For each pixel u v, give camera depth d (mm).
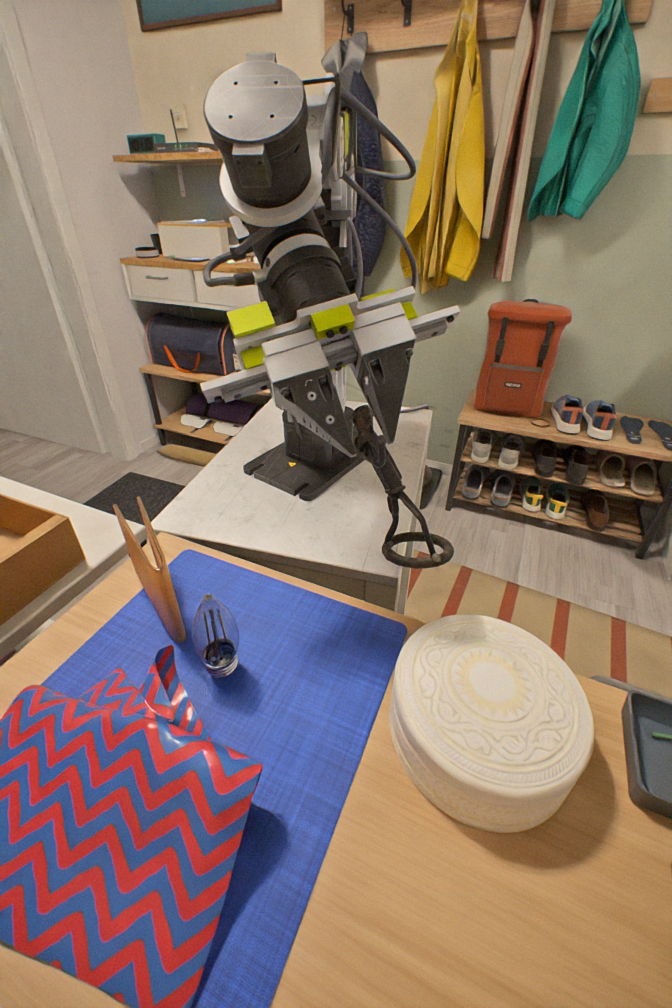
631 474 1701
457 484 2066
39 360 2217
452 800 273
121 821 256
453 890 255
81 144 1775
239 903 249
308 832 277
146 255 1989
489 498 1958
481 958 232
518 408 1693
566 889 255
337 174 381
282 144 260
